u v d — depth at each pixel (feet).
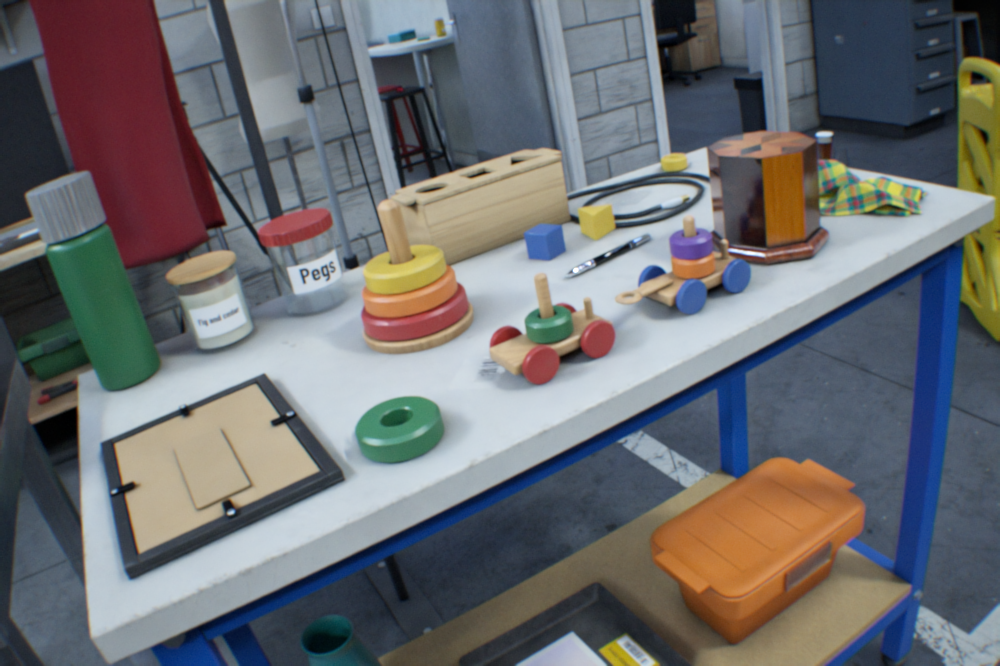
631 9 12.156
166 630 1.586
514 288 2.804
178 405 2.459
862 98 13.870
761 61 14.354
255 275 10.542
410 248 2.523
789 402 6.648
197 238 3.825
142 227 3.640
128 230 3.648
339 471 1.872
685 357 2.120
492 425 1.995
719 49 24.224
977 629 4.049
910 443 3.385
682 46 23.622
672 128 17.170
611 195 3.625
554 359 2.125
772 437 6.247
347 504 1.796
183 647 1.728
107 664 5.165
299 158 10.331
